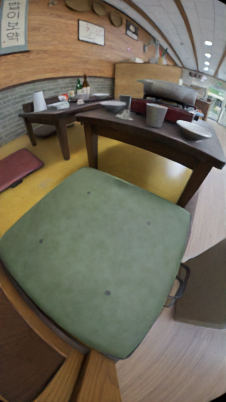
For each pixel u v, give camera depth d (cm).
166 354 29.0
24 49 57.5
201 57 190.3
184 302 43.7
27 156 80.1
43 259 25.3
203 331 33.6
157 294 20.7
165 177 71.1
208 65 229.7
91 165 68.0
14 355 6.5
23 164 74.1
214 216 87.1
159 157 86.4
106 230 31.0
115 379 8.8
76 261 25.7
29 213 33.7
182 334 36.0
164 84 32.6
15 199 58.5
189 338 33.1
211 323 20.9
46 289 20.9
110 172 72.7
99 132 51.6
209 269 38.1
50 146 97.3
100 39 104.7
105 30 93.8
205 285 35.9
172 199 59.8
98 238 29.6
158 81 33.1
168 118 41.0
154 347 33.6
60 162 80.0
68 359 12.9
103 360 16.2
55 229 30.7
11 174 66.5
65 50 91.2
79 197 38.0
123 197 38.0
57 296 20.2
